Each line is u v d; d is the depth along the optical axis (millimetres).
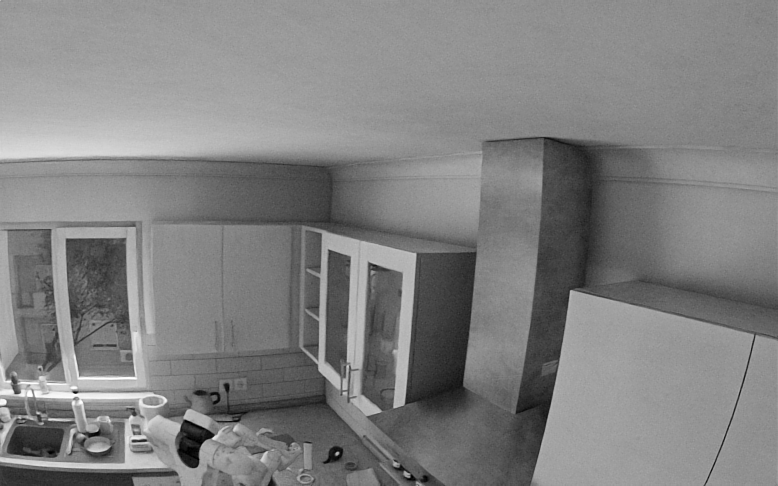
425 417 1273
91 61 480
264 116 1017
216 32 444
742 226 735
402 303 1477
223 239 2236
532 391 1143
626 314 744
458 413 1229
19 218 1902
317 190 2802
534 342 1113
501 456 1010
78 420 1988
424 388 1491
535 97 674
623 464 703
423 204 1946
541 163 1051
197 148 1726
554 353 1166
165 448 1463
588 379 817
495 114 853
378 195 2304
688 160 849
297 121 1088
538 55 470
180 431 1385
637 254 1031
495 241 1212
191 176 2414
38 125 886
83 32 371
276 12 397
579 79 533
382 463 1948
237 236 2271
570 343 869
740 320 572
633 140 888
